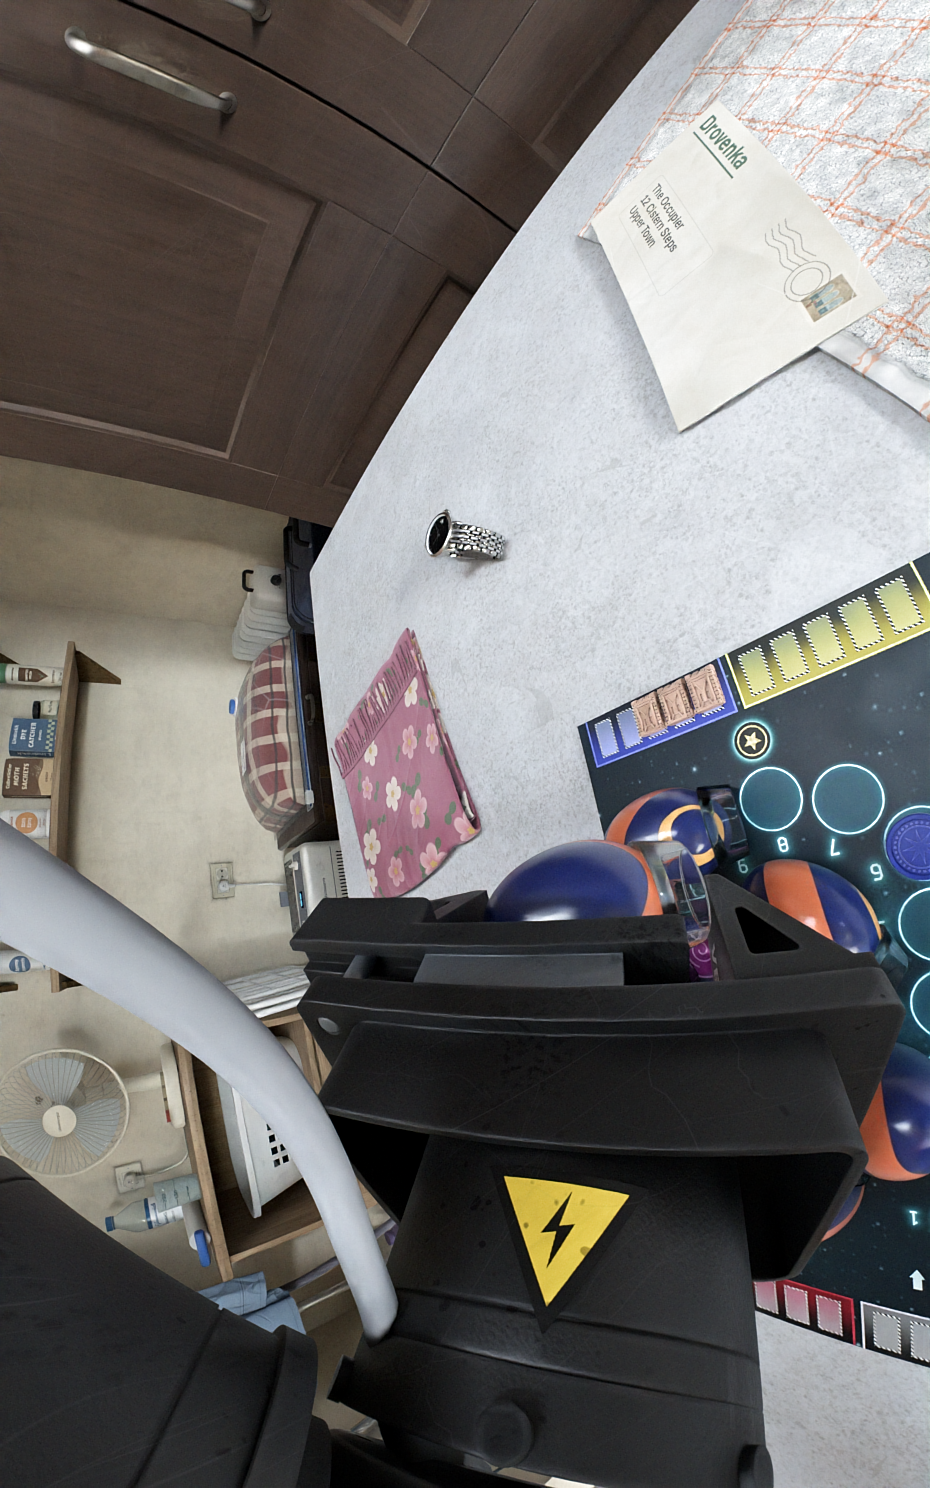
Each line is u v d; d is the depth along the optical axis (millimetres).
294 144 280
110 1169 1020
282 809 1395
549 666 299
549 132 301
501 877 329
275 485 650
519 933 91
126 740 1514
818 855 170
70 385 423
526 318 317
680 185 197
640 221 222
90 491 1139
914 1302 107
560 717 290
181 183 285
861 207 130
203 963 1411
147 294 366
